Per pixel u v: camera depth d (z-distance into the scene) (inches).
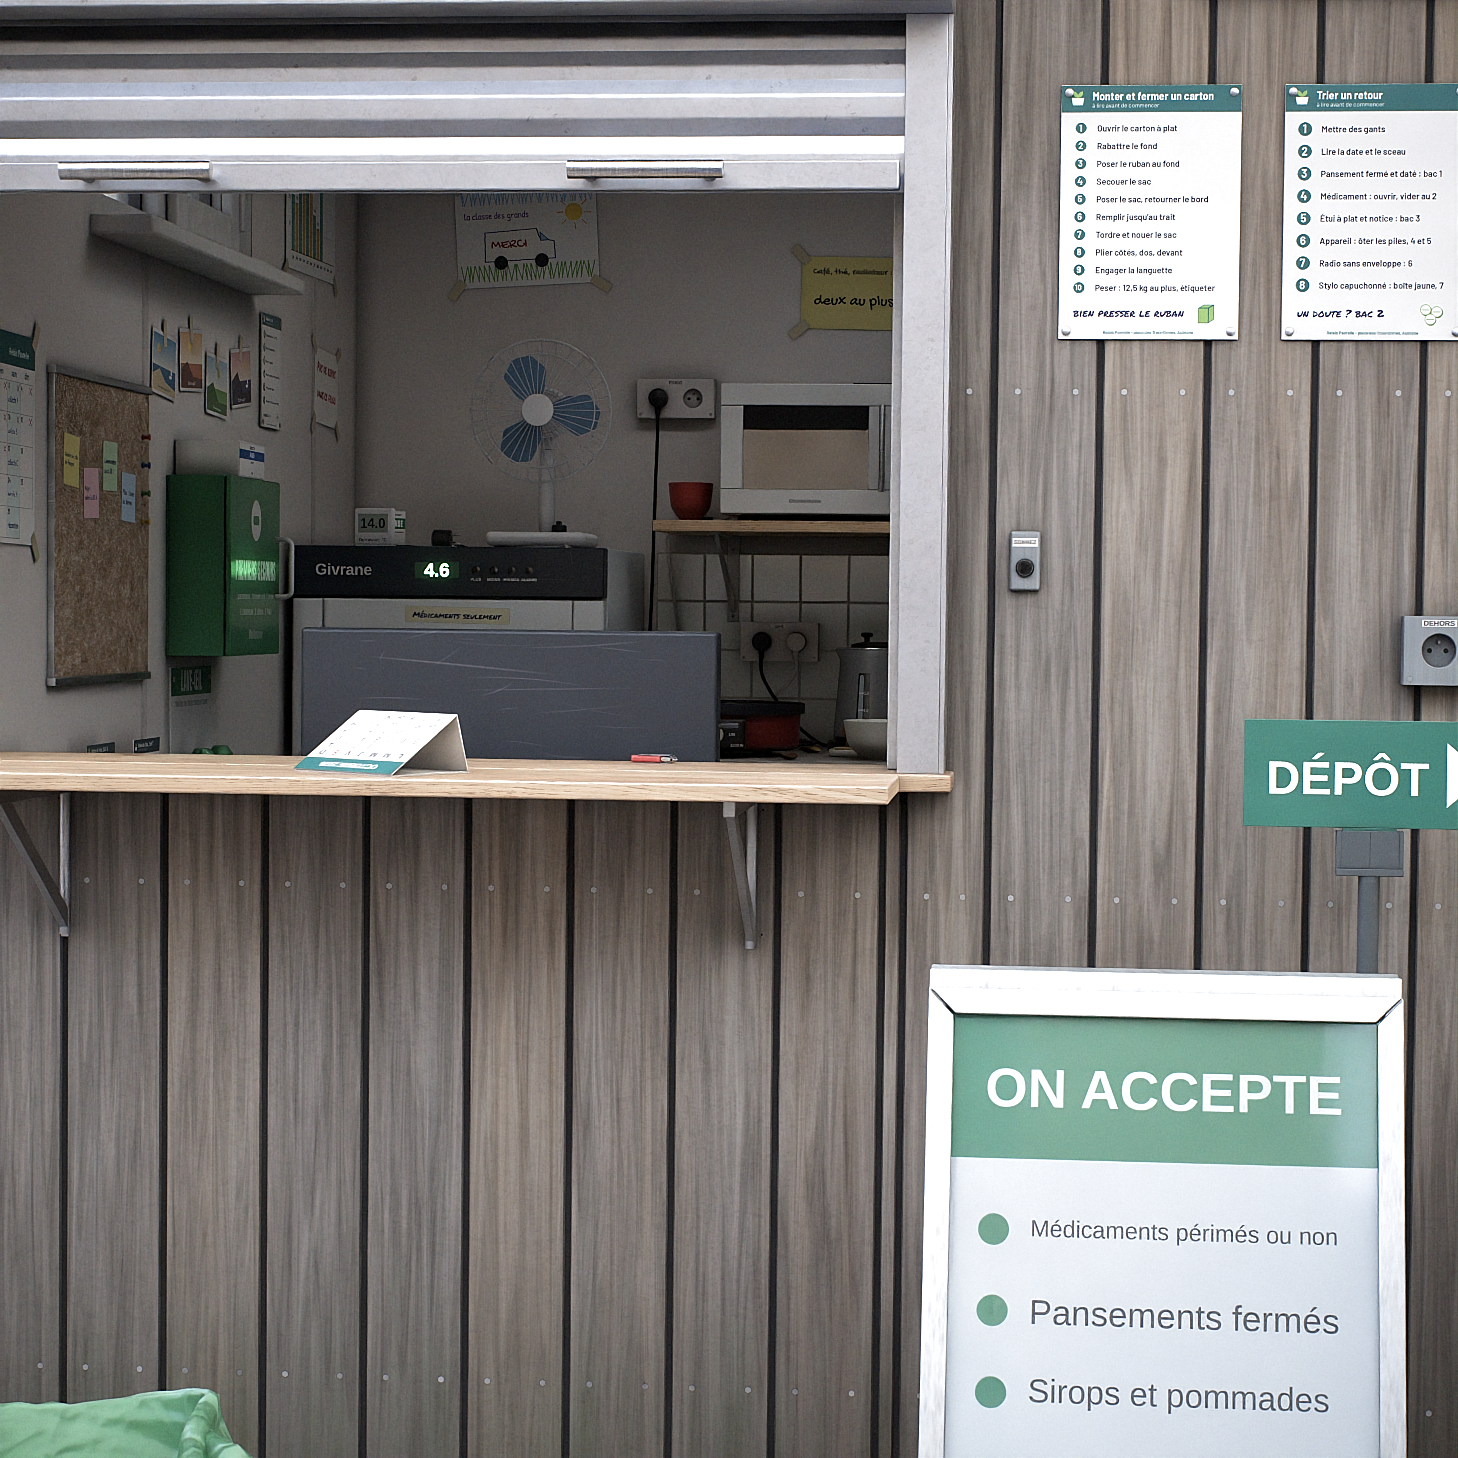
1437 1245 153.02
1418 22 151.05
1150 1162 125.30
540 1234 157.23
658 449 268.10
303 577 247.56
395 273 271.82
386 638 166.66
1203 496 153.03
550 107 152.46
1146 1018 126.44
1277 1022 125.94
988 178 153.27
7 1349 160.07
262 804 157.93
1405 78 151.21
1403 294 151.43
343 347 267.32
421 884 157.18
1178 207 152.30
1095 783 154.02
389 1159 157.83
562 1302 157.27
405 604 246.86
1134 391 152.96
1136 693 153.46
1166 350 152.74
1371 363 151.83
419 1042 157.47
